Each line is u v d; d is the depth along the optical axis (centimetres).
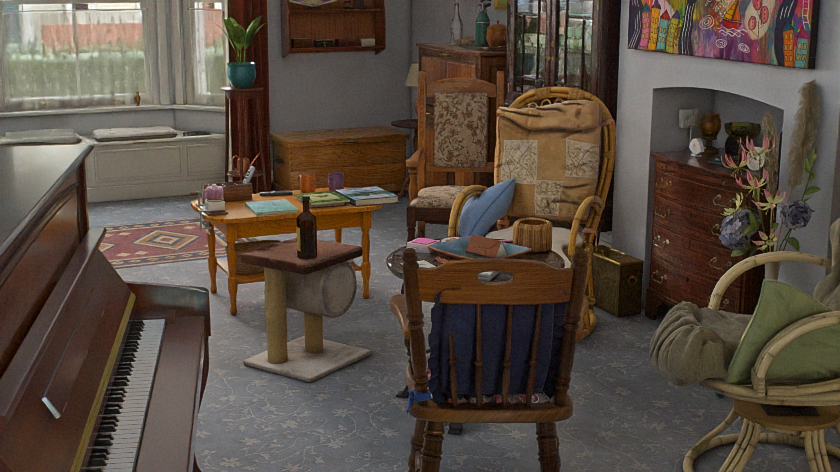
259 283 598.7
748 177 430.7
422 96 625.4
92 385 230.3
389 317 540.3
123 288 297.2
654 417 419.2
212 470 374.3
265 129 816.0
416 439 357.4
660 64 519.8
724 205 472.9
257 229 538.9
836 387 321.3
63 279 246.8
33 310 222.8
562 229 513.5
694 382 336.5
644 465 378.4
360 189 579.3
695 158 508.3
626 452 388.7
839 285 368.3
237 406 429.6
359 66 848.1
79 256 266.8
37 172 255.7
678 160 502.7
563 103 511.4
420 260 415.7
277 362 469.3
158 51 843.1
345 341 505.3
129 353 270.8
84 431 210.5
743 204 467.9
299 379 457.0
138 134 810.5
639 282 539.4
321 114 844.0
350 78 847.2
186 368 268.0
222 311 549.5
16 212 213.2
